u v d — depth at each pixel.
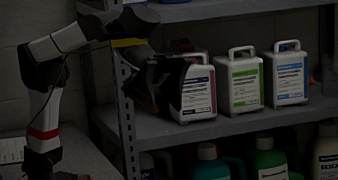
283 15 2.419
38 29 2.131
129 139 1.908
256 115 2.078
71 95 2.237
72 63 2.204
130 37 1.356
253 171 2.203
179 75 1.344
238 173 2.226
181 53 2.159
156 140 1.942
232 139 2.508
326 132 2.279
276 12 2.406
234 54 2.061
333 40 2.482
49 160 1.656
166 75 2.239
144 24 1.310
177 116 2.032
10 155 1.968
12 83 2.156
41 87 1.539
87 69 2.224
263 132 2.382
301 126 2.598
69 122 2.240
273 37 2.433
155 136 1.946
